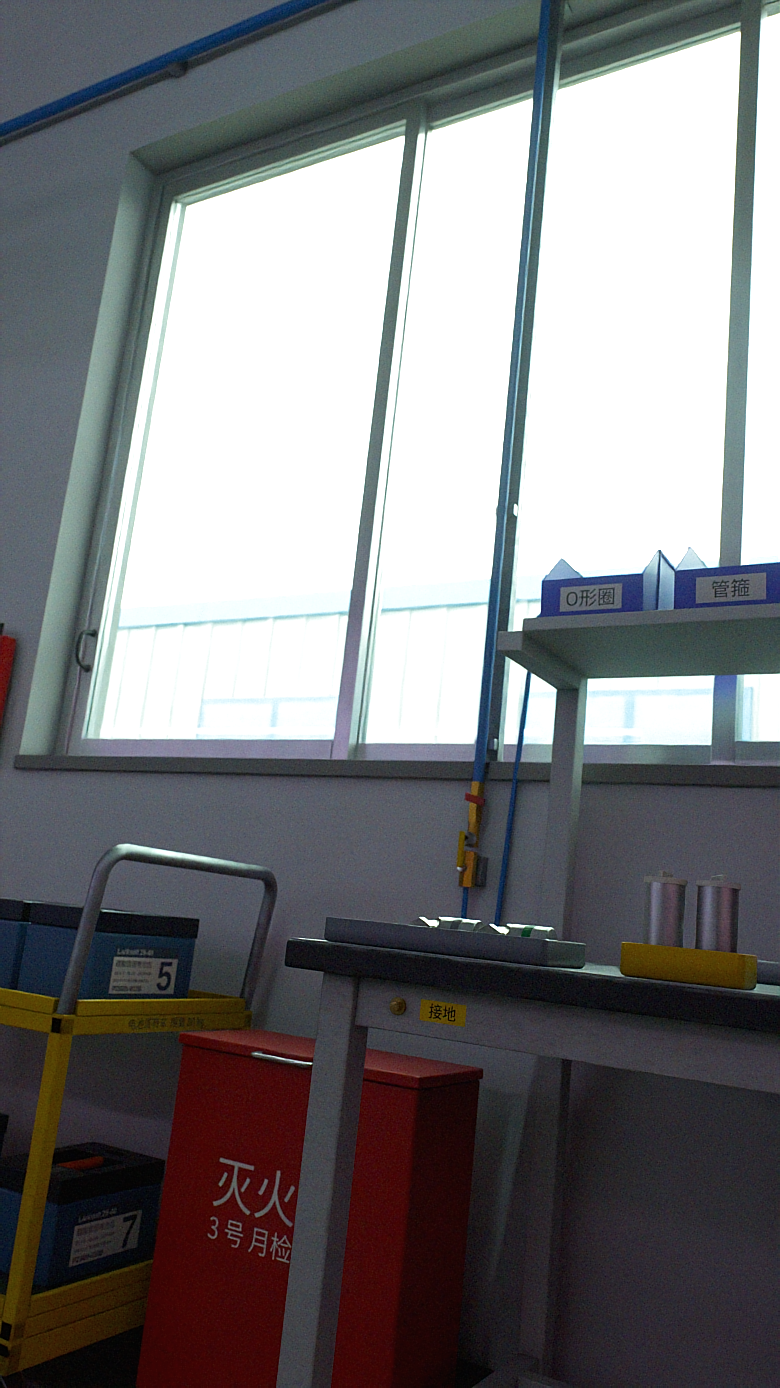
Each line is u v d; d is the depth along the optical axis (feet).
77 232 9.376
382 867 6.337
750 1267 4.882
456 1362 5.003
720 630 4.657
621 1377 5.041
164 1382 5.020
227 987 6.687
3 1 10.970
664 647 5.003
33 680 8.284
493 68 7.842
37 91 10.243
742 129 6.714
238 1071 5.223
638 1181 5.210
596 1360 5.113
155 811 7.330
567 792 5.538
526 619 4.986
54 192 9.698
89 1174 5.423
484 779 6.140
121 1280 5.309
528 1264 5.024
